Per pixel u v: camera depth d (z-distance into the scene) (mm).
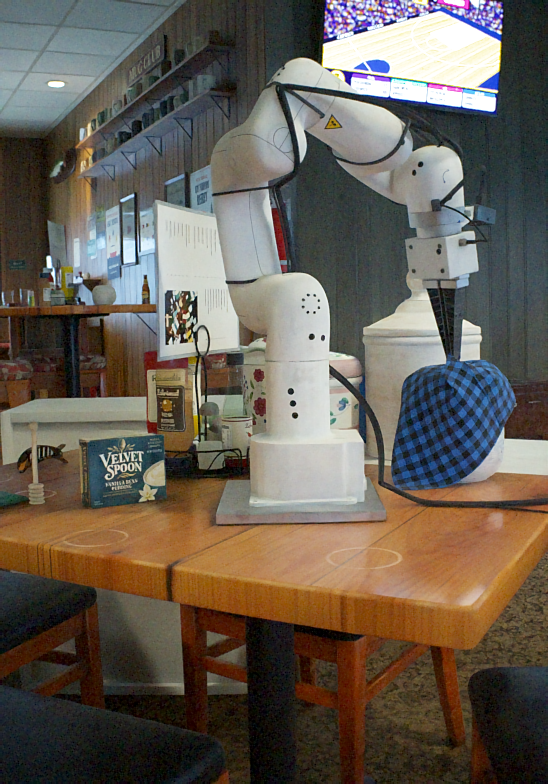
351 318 4314
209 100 4856
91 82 7256
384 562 826
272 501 1024
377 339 1375
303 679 2051
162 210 1201
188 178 5426
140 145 6128
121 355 6985
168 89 5569
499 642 2451
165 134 5783
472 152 4611
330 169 4203
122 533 956
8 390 3737
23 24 5619
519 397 4465
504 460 1352
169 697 2144
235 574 799
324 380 1052
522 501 1038
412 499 1062
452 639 697
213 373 4231
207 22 5032
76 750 975
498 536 905
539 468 1275
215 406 1278
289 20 4096
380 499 1105
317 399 1044
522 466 1296
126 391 6909
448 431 1158
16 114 8266
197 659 1682
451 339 1190
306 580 777
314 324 1034
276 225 4117
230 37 4740
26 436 2122
